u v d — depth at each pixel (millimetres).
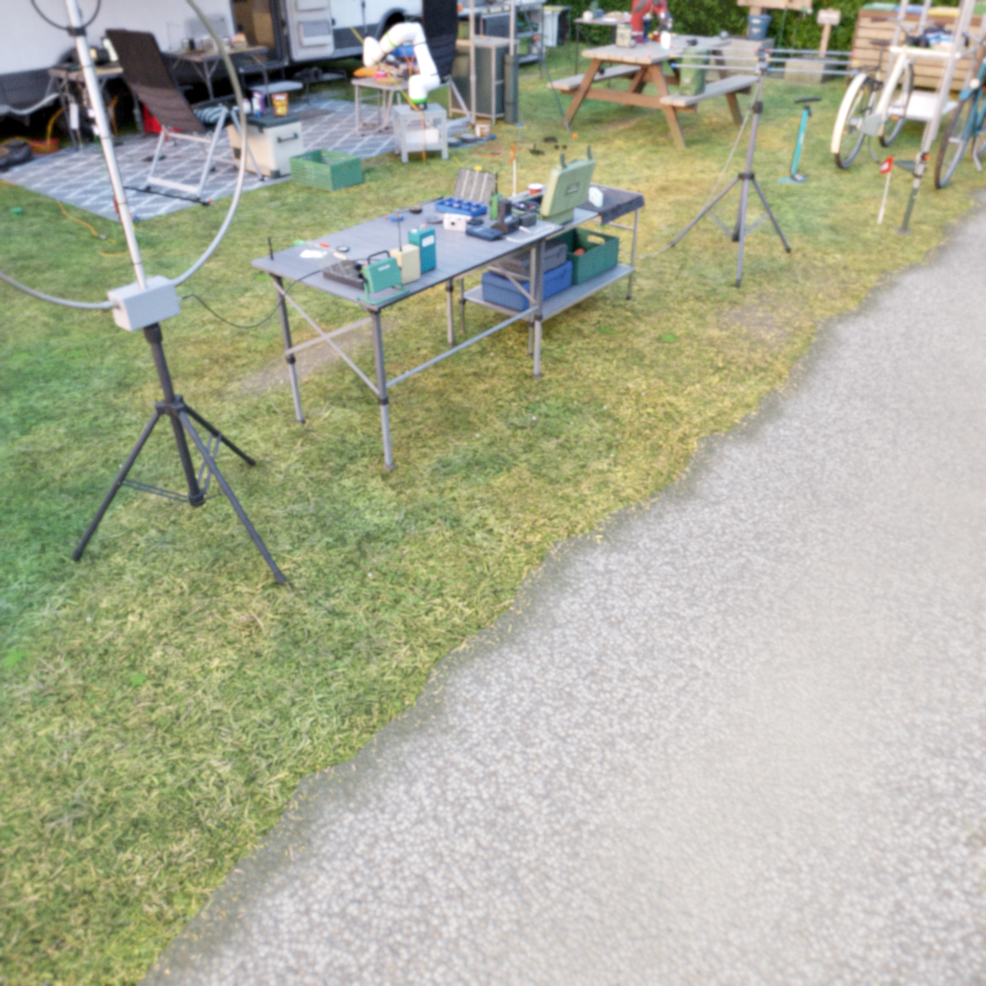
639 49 7557
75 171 6918
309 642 2487
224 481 2646
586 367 3968
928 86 10063
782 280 4879
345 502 3081
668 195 6261
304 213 5909
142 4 7624
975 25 9418
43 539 2906
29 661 2436
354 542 2882
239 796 2067
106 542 2874
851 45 10418
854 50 9908
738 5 11111
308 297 4682
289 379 3874
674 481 3188
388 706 2299
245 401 3683
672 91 9770
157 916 1819
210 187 6502
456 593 2675
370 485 3148
